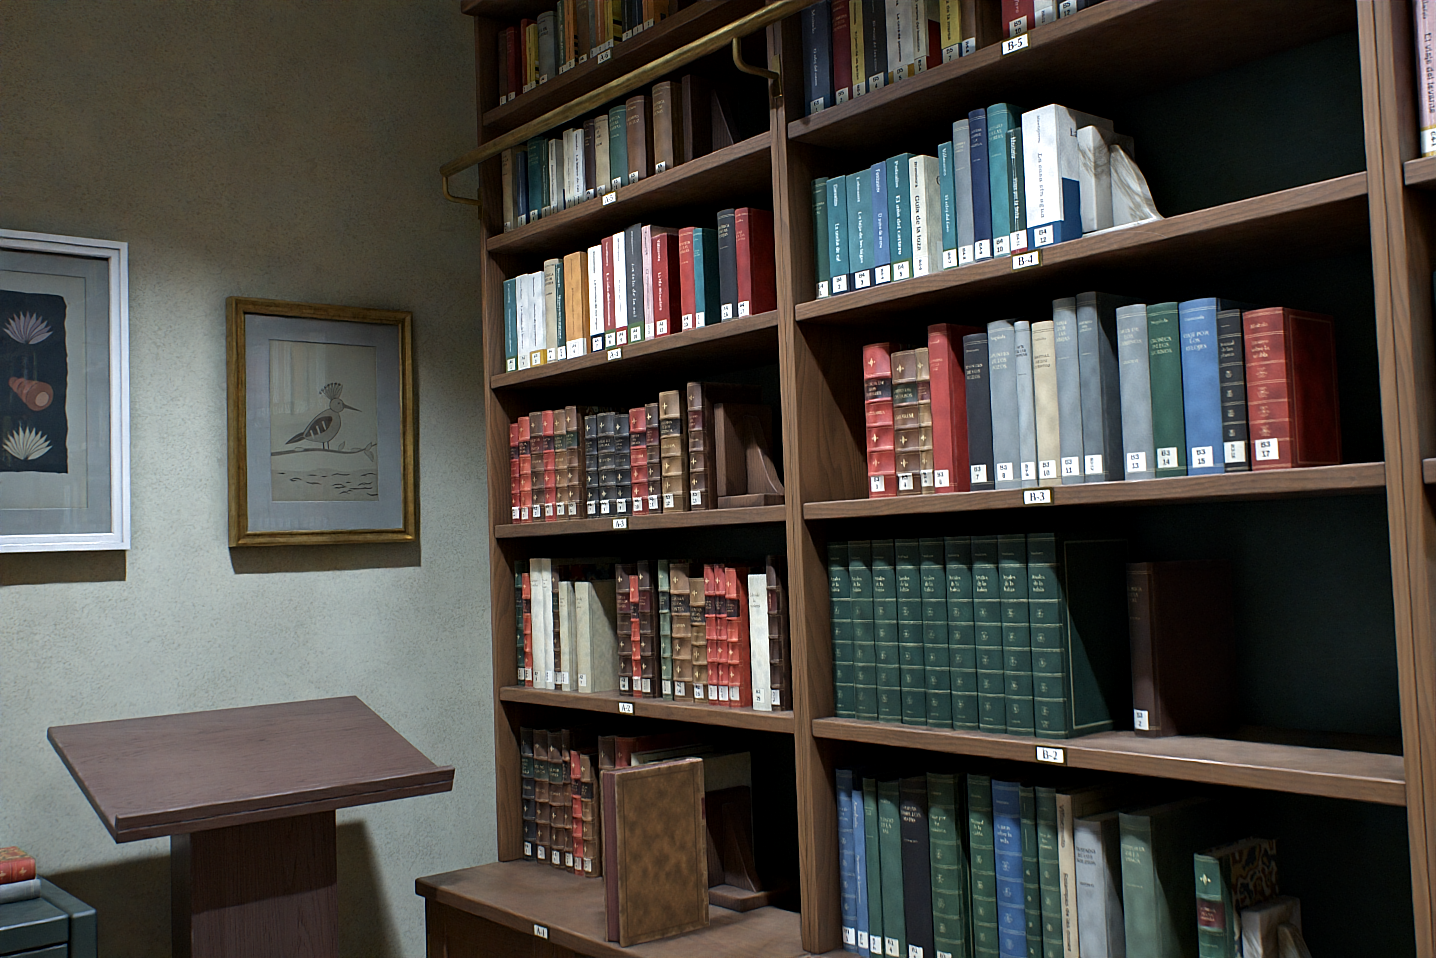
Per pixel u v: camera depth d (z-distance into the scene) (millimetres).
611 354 2283
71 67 2526
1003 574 1698
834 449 1977
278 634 2704
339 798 2230
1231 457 1465
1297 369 1445
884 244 1854
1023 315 1962
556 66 2502
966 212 1748
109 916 2475
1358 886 1602
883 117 1870
